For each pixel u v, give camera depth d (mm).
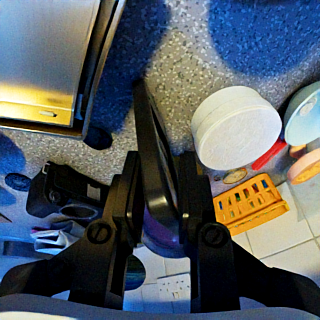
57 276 51
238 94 144
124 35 104
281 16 100
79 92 86
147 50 116
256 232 396
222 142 159
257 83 152
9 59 65
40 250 272
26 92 82
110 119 163
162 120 176
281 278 50
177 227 97
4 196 237
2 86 74
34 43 63
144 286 592
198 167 234
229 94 147
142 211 93
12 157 173
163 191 75
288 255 318
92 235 60
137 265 256
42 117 87
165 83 142
